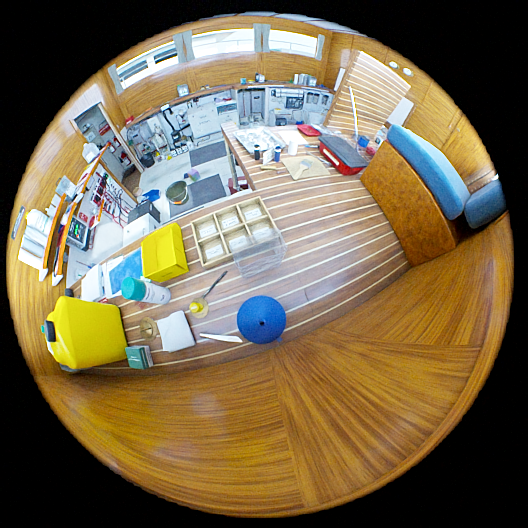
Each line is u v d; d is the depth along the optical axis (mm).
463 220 312
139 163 2008
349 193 651
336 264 551
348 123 738
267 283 534
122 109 982
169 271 478
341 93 460
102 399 144
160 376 407
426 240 413
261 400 180
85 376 296
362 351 202
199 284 532
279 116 2325
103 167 1006
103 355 292
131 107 1082
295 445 72
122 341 424
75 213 655
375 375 125
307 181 663
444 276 205
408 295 293
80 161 565
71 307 227
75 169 528
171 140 2350
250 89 1785
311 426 94
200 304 504
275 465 50
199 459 58
